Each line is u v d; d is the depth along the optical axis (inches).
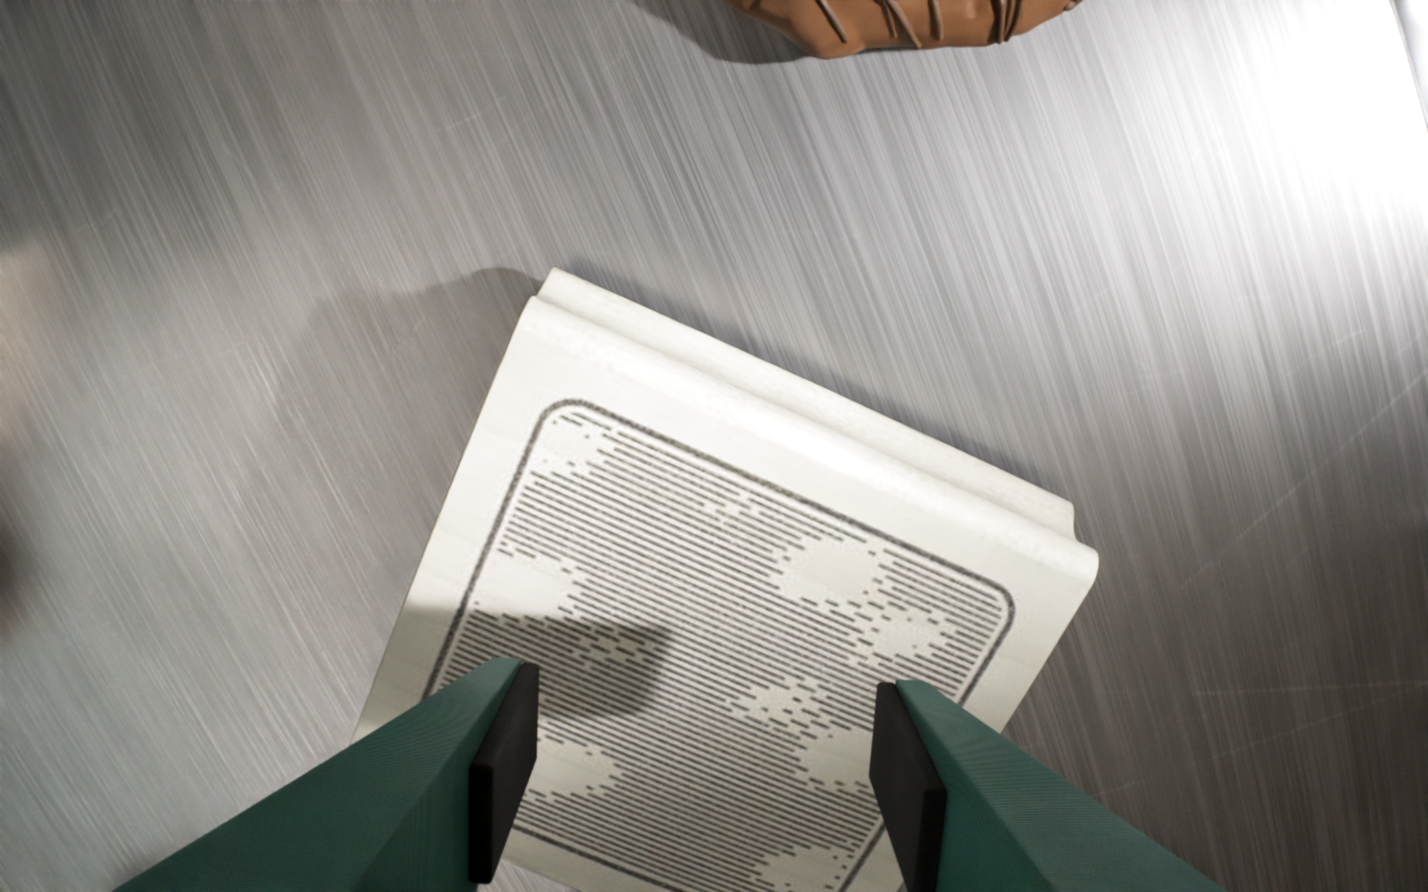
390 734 3.97
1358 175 6.44
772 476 6.03
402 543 7.39
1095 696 7.54
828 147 6.55
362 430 7.17
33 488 7.39
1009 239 6.67
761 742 6.51
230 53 6.49
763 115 6.51
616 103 6.52
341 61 6.49
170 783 8.06
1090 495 7.12
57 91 6.57
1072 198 6.58
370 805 3.23
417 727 4.09
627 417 5.96
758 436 5.97
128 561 7.52
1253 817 7.81
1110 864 3.05
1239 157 6.45
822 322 6.86
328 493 7.31
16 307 7.00
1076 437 7.01
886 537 6.11
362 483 7.28
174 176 6.72
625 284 6.84
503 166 6.65
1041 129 6.47
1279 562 7.21
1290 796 7.75
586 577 6.24
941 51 6.36
